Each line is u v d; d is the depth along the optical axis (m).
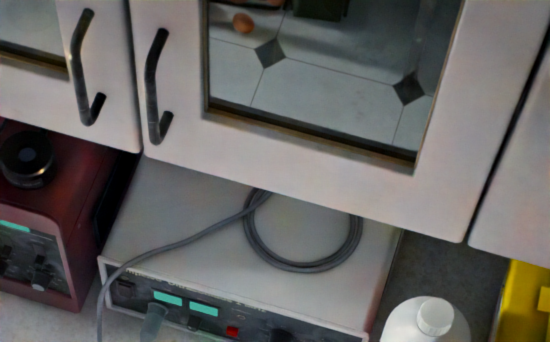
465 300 1.483
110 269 1.366
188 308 1.394
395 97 0.898
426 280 1.494
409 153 0.928
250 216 1.358
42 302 1.456
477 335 1.463
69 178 1.263
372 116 0.950
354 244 1.345
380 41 0.967
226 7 0.931
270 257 1.343
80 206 1.309
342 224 1.362
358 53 0.914
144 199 1.372
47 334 1.456
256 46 0.916
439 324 1.170
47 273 1.382
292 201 1.374
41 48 0.949
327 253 1.346
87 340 1.453
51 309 1.470
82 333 1.457
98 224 1.397
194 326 1.405
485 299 1.484
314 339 1.364
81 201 1.307
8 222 1.285
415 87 0.934
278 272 1.335
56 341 1.452
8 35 0.948
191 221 1.361
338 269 1.338
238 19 0.926
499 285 1.492
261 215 1.366
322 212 1.368
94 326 1.461
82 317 1.466
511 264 1.285
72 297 1.411
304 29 0.985
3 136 1.277
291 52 0.914
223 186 1.381
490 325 1.469
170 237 1.352
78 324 1.462
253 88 0.929
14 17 0.976
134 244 1.348
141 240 1.350
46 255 1.337
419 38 0.959
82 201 1.311
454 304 1.480
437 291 1.487
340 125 0.918
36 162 1.227
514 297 1.263
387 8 0.933
